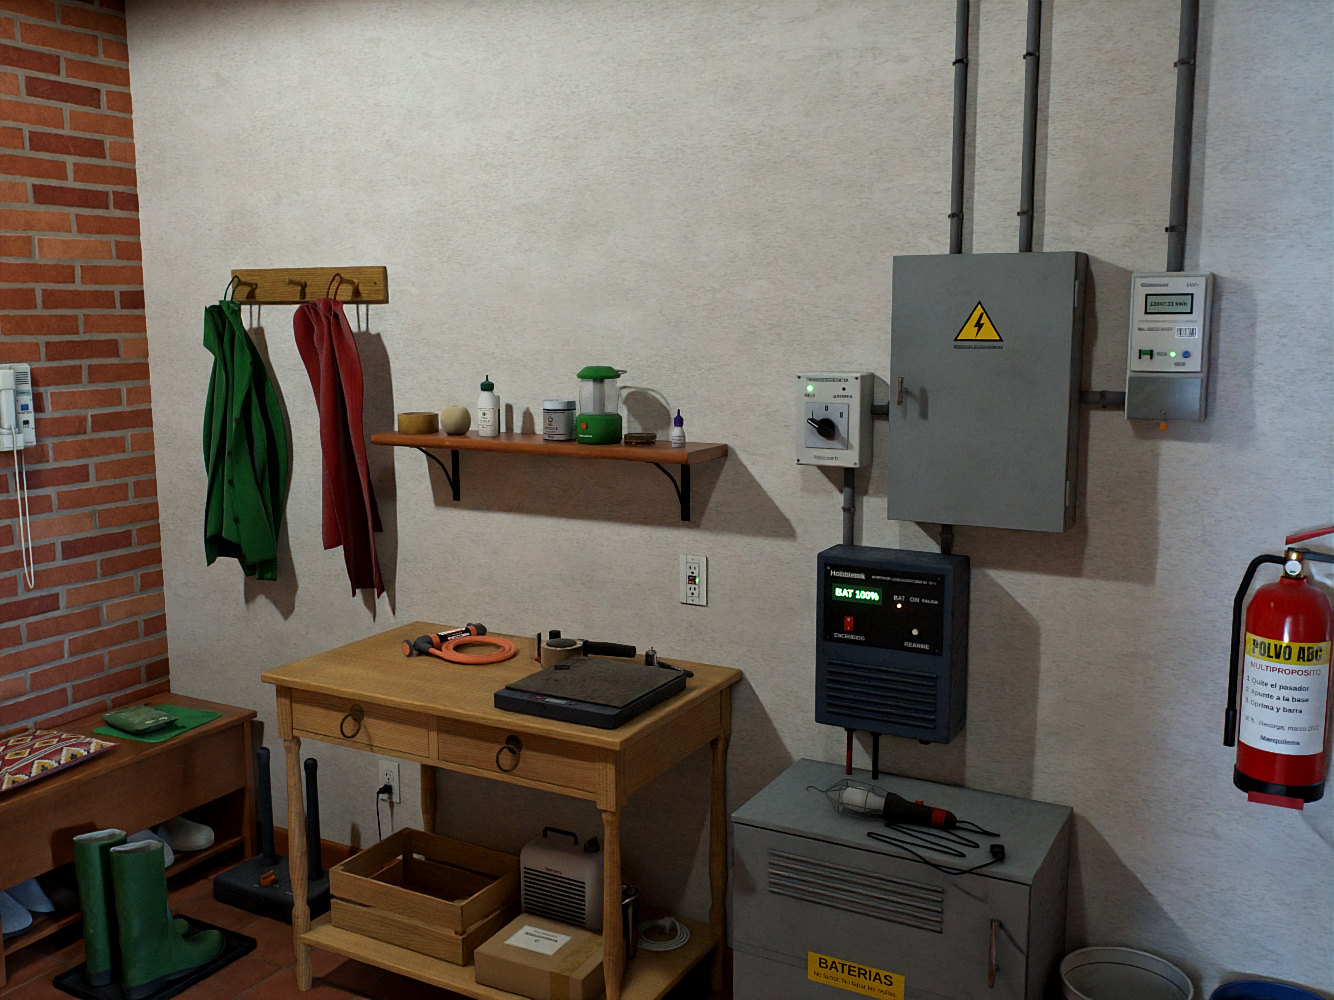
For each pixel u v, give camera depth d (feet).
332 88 10.748
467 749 8.709
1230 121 7.461
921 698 8.443
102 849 9.816
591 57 9.489
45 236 11.281
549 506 10.234
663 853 10.149
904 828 8.065
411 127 10.396
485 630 10.401
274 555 11.392
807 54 8.667
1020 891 7.420
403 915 10.049
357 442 10.657
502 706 8.565
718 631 9.624
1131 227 7.805
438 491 10.778
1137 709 8.181
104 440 11.955
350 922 9.805
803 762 9.263
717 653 9.654
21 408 11.046
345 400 10.639
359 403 10.593
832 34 8.562
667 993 9.843
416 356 10.696
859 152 8.581
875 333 8.699
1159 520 7.958
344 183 10.824
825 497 9.045
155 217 12.014
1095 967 8.360
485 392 9.892
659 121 9.285
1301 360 7.448
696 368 9.411
